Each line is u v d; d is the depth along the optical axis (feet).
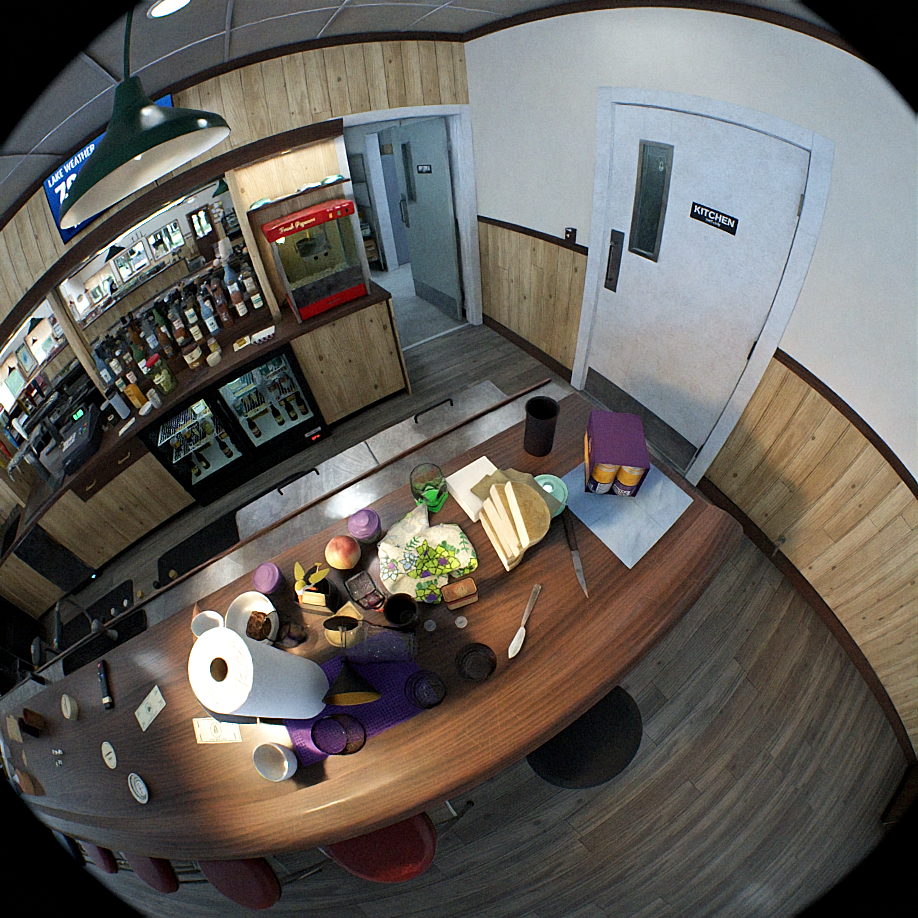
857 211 1.535
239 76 2.758
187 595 2.453
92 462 4.454
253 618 2.212
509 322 10.139
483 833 3.124
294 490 3.846
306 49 2.985
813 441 3.875
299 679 1.637
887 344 2.060
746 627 4.700
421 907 2.026
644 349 6.478
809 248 2.557
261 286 6.065
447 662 2.092
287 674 1.538
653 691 4.371
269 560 2.614
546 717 1.725
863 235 1.662
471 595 2.211
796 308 3.281
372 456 4.222
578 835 2.928
